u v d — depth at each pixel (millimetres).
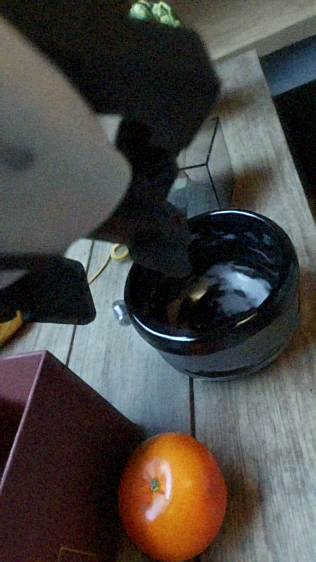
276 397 261
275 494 226
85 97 69
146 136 85
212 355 221
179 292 318
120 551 239
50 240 82
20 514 172
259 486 232
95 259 440
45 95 55
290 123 1457
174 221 135
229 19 756
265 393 265
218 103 562
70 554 199
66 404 216
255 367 242
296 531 212
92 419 238
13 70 51
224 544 221
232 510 229
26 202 66
